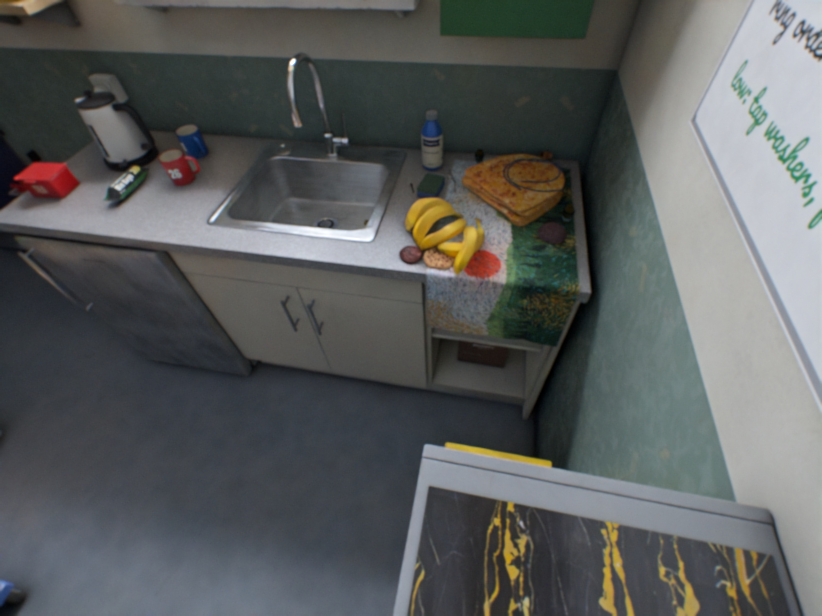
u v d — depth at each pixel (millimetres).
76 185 1375
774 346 407
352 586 1377
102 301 1560
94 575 1428
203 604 1362
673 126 713
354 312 1341
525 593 348
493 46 1147
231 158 1458
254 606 1353
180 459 1677
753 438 420
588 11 921
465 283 1049
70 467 1674
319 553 1443
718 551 362
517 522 383
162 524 1523
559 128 1290
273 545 1465
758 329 433
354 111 1384
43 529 1529
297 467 1637
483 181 1208
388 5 1022
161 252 1267
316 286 1269
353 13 1153
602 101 1203
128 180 1318
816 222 370
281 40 1250
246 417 1783
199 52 1331
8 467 1685
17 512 1571
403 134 1414
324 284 1252
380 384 1860
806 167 390
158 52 1359
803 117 403
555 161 1363
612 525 378
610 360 879
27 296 2305
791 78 427
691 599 341
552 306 1050
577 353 1159
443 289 1087
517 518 385
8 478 1656
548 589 349
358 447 1679
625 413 760
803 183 392
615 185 1007
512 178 1211
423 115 1346
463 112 1312
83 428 1781
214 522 1521
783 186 418
